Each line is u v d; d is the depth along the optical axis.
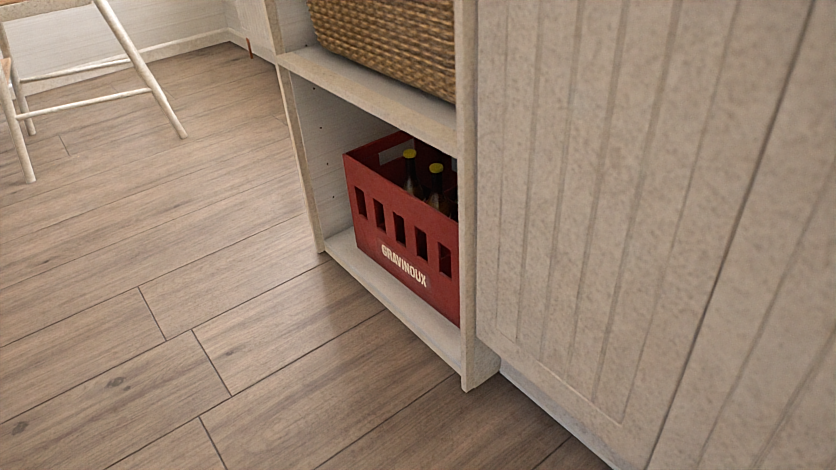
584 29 0.521
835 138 0.372
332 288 1.319
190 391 1.093
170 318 1.267
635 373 0.666
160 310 1.291
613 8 0.487
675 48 0.456
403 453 0.956
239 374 1.121
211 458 0.969
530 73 0.600
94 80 2.672
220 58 2.809
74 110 2.366
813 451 0.487
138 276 1.400
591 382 0.744
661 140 0.504
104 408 1.069
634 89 0.504
